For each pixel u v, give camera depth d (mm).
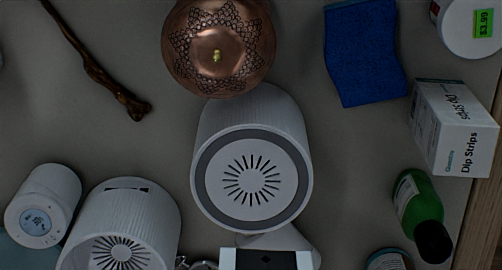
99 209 704
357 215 782
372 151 751
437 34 700
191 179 639
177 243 745
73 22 700
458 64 712
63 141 752
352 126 740
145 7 693
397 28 698
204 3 567
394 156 753
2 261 808
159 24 700
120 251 728
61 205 688
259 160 641
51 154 758
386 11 664
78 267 734
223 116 649
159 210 728
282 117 650
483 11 614
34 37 707
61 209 685
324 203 777
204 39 566
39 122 744
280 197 645
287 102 697
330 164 758
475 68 713
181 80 596
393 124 739
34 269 812
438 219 685
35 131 748
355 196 773
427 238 653
